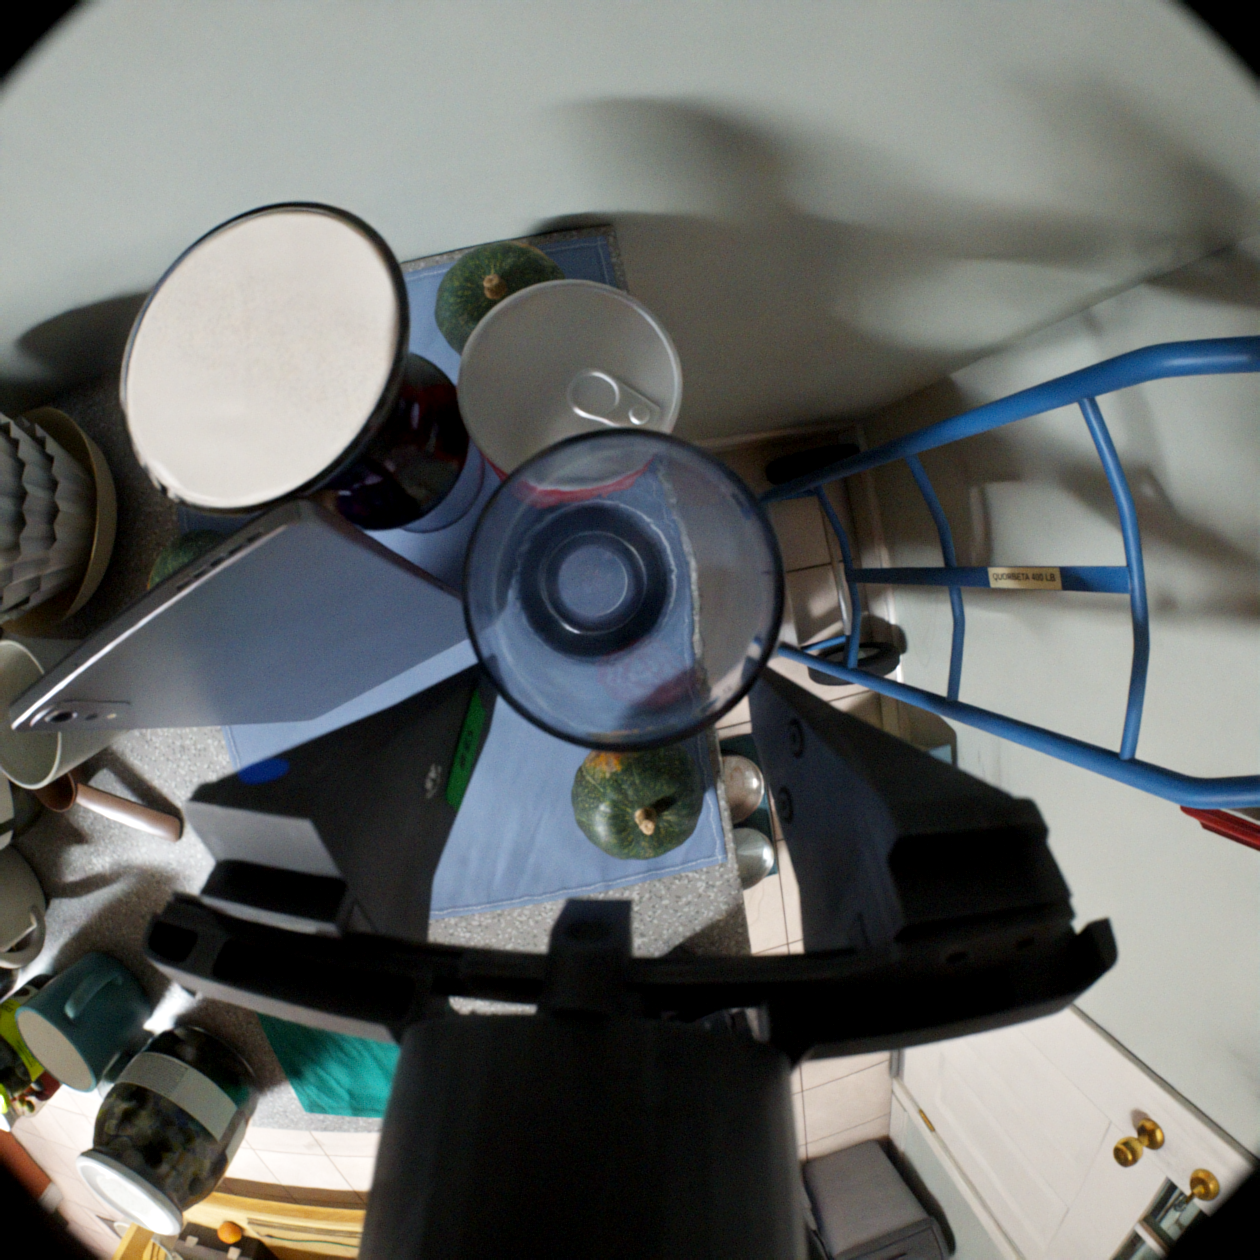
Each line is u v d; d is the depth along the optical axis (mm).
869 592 1291
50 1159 1160
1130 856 609
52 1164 1162
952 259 415
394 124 192
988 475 822
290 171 198
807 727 108
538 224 308
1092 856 689
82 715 137
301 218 120
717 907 359
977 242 380
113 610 302
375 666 279
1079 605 681
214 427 122
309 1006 74
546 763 339
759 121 234
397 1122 51
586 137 233
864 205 326
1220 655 454
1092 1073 634
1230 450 397
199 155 162
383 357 126
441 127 203
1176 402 451
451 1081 52
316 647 207
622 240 346
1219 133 169
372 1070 343
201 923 83
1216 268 338
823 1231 1196
